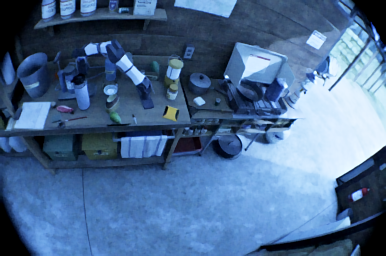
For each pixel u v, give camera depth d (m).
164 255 1.430
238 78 1.376
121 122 1.066
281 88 1.474
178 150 2.045
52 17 0.685
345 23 1.249
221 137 2.178
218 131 1.805
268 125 1.974
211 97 1.500
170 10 1.057
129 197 1.645
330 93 4.722
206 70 1.645
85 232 1.302
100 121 1.024
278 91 1.503
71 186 1.484
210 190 1.941
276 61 1.593
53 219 1.227
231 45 1.445
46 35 0.844
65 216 1.301
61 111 0.950
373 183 1.765
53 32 0.845
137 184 1.742
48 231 1.134
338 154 3.110
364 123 5.015
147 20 0.945
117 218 1.494
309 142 2.931
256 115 1.554
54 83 1.046
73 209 1.374
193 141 2.162
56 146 1.235
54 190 1.385
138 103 1.179
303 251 1.002
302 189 2.312
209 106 1.438
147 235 1.496
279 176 2.314
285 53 1.617
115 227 1.439
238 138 2.250
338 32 1.377
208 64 1.586
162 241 1.505
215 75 1.726
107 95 1.138
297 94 1.743
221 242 1.646
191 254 1.502
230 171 2.141
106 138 1.438
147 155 1.335
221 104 1.490
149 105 1.184
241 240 1.706
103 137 1.434
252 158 2.341
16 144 1.275
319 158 2.803
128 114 1.111
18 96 1.126
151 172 1.858
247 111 1.448
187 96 1.427
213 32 1.297
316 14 1.185
